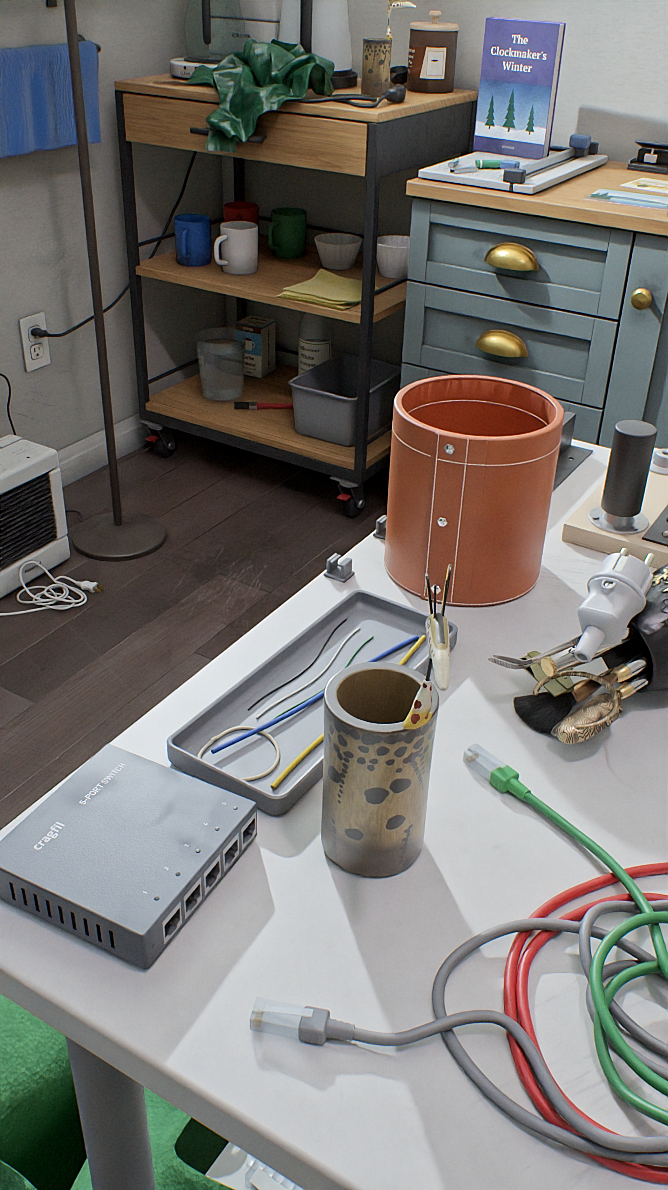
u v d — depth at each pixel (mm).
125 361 2512
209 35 2081
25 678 1823
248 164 2556
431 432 703
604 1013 457
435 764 618
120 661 1873
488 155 2017
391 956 502
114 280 2396
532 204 1768
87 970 489
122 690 1803
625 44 2006
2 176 2043
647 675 650
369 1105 438
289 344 2733
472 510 721
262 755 614
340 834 533
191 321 2681
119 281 2411
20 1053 941
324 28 2067
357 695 535
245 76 1974
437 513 728
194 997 479
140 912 486
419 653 706
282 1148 424
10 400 2236
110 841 523
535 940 505
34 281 2193
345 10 2084
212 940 506
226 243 2263
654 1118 423
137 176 2358
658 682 651
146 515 2309
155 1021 468
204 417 2433
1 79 1882
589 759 626
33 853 515
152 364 2601
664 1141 410
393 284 2122
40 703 1766
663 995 488
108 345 2444
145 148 2353
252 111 1947
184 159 2473
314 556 2207
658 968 483
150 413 2500
